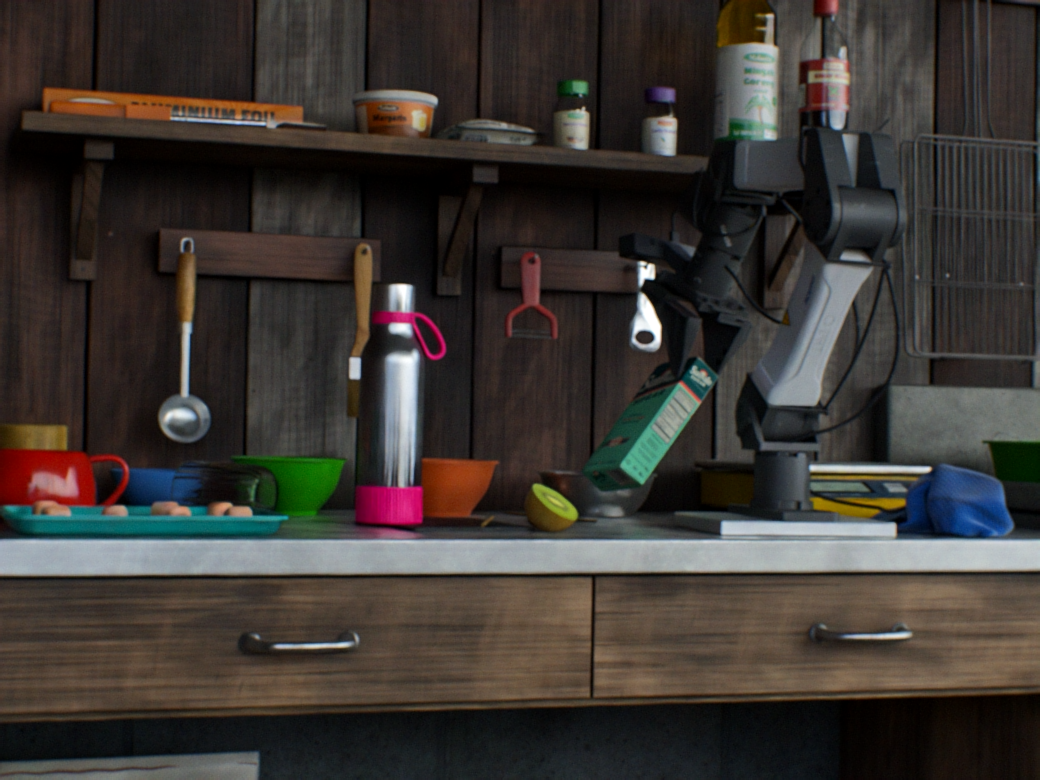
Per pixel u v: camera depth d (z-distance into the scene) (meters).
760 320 2.617
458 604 1.882
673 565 1.941
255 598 1.819
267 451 2.404
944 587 2.051
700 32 2.596
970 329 2.719
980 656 2.063
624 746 2.545
